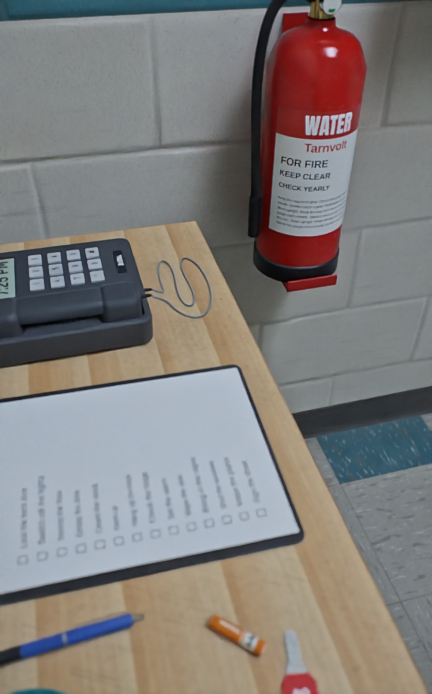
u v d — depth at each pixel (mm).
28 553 503
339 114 871
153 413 625
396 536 1381
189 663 443
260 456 583
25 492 549
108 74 921
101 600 478
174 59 932
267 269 1055
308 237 993
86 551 505
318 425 1584
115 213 1065
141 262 850
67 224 1055
